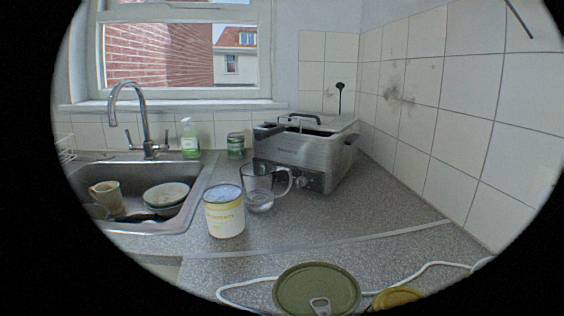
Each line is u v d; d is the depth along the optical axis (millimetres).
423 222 471
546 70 290
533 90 315
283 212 512
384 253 381
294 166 591
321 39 924
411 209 525
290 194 595
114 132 818
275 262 357
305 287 244
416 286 294
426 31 560
